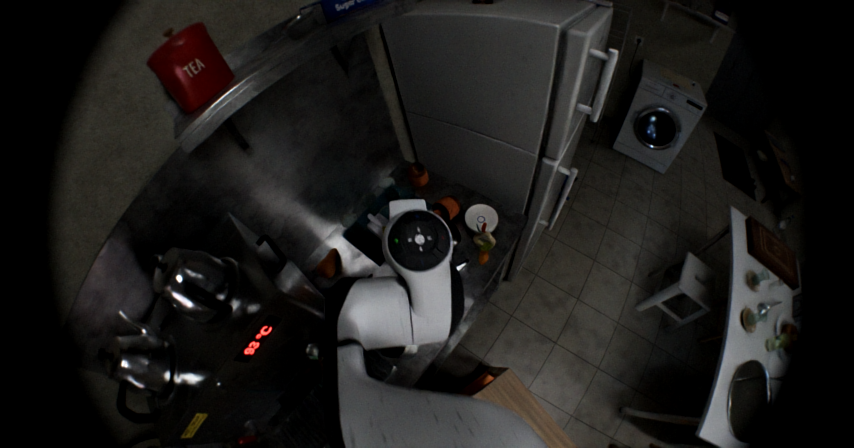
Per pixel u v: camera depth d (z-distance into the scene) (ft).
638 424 2.951
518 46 1.459
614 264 4.797
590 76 1.738
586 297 4.583
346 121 2.428
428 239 0.857
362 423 0.393
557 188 3.450
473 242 2.656
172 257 0.947
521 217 2.715
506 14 1.363
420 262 0.828
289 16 1.395
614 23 4.631
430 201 3.047
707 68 3.464
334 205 2.884
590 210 5.630
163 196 1.263
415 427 0.357
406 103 2.790
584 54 1.206
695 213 4.873
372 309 0.899
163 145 1.141
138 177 1.055
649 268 4.529
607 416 3.243
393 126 3.020
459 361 4.438
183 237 1.521
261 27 1.287
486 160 2.718
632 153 6.116
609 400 3.398
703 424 1.254
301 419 1.887
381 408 0.419
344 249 2.889
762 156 4.478
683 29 3.284
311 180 2.445
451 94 2.262
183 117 0.977
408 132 3.347
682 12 2.968
